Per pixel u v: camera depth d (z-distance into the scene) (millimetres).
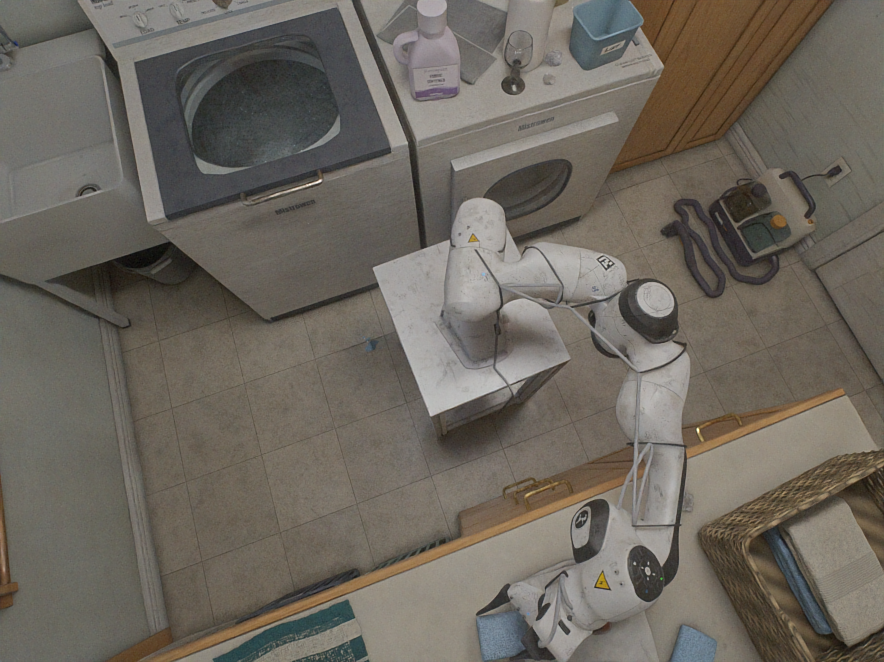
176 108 1293
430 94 1287
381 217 1569
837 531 927
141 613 1658
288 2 1380
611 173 2321
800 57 1896
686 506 1014
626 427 863
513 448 1944
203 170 1271
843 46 1727
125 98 1311
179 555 1821
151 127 1274
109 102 1386
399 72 1341
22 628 1220
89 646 1401
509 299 935
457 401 1215
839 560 909
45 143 1626
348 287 1975
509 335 1257
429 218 1685
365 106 1297
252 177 1231
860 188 1842
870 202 1822
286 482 1901
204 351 2053
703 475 1047
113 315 1975
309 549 1831
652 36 1570
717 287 2135
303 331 2082
